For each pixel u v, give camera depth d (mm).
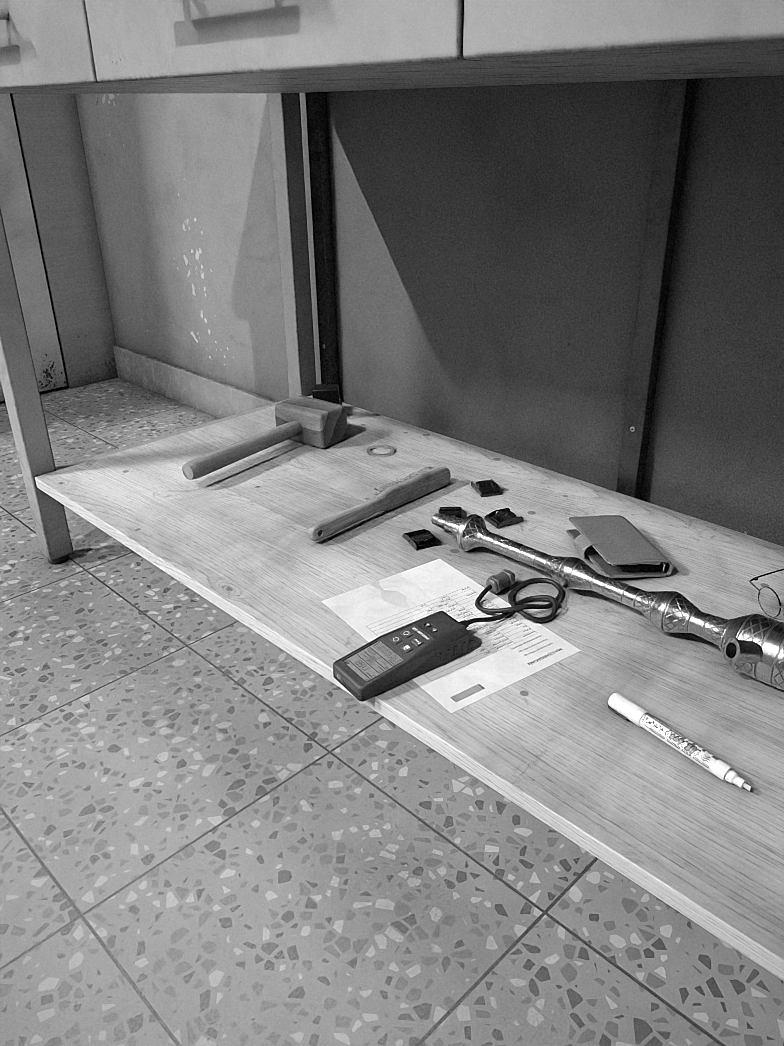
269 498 1185
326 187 1460
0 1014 676
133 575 1312
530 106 1138
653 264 1062
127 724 993
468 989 689
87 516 1162
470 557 1022
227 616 1202
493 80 854
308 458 1319
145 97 1783
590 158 1100
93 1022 669
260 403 1828
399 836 835
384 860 808
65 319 2138
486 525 1099
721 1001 677
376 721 992
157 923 749
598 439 1236
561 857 809
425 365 1443
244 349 1825
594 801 661
